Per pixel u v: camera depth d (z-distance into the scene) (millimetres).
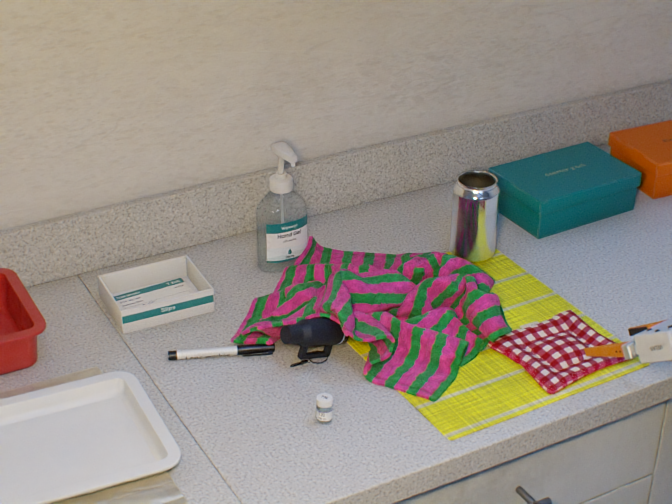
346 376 1576
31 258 1733
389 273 1686
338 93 1882
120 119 1726
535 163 1958
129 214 1780
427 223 1923
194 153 1808
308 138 1892
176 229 1829
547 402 1527
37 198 1717
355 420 1498
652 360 1401
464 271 1704
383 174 1970
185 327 1668
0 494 1362
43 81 1645
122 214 1774
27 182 1698
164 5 1682
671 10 2140
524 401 1529
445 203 1980
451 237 1812
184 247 1850
